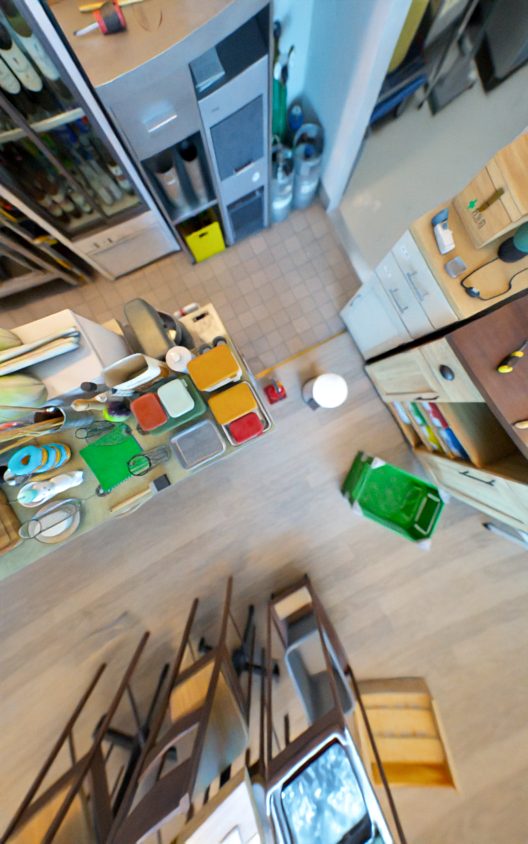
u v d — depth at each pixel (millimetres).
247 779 1073
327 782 1056
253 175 1452
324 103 1542
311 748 1008
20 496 674
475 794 1746
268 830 1307
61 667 1760
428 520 1552
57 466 799
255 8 977
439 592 1783
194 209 1466
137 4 940
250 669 1532
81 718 1749
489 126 1926
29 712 1751
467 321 1206
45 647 1762
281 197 1689
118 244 1604
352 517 1801
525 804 1748
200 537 1790
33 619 1769
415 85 1780
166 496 1802
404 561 1790
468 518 1806
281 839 1041
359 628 1770
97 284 1871
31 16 941
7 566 812
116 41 936
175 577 1778
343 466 1817
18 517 818
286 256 1890
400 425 1744
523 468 1140
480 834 1741
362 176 1915
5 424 998
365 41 1238
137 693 1752
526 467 1140
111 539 1788
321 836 1051
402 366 1347
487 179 852
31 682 1757
